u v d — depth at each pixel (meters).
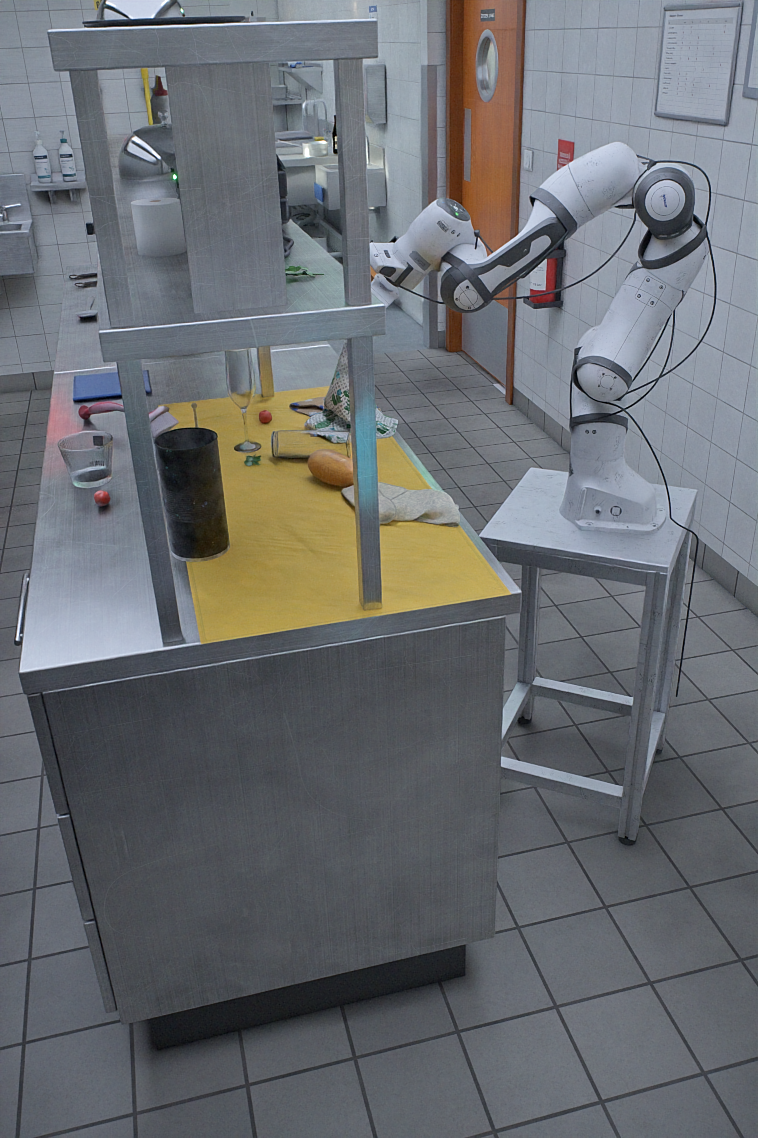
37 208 4.996
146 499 1.320
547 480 2.297
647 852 2.255
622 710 2.533
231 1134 1.707
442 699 1.584
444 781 1.667
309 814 1.626
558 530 2.069
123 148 2.466
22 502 4.085
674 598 2.336
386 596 1.524
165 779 1.521
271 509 1.816
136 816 1.539
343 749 1.581
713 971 1.968
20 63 4.693
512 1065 1.804
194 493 1.585
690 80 3.038
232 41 1.085
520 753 2.576
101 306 1.302
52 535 1.751
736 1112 1.713
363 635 1.490
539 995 1.932
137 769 1.499
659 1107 1.725
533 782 2.305
